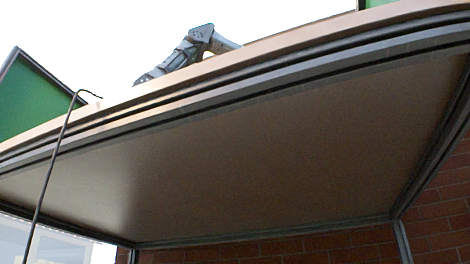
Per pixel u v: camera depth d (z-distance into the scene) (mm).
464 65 358
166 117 405
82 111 475
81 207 922
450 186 1134
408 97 431
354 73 330
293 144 565
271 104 446
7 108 974
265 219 1103
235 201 890
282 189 800
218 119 480
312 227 1168
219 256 1437
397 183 786
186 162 628
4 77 951
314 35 333
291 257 1289
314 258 1245
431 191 1162
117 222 1104
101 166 637
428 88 409
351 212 1051
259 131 518
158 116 402
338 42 325
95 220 1076
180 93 399
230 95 364
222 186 768
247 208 962
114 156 594
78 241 8749
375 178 744
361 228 1222
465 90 385
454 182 1133
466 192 1090
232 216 1052
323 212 1034
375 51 298
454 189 1120
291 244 1318
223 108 389
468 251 983
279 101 440
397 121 494
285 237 1346
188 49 721
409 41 284
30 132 532
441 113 470
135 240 1448
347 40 321
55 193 798
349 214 1076
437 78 388
